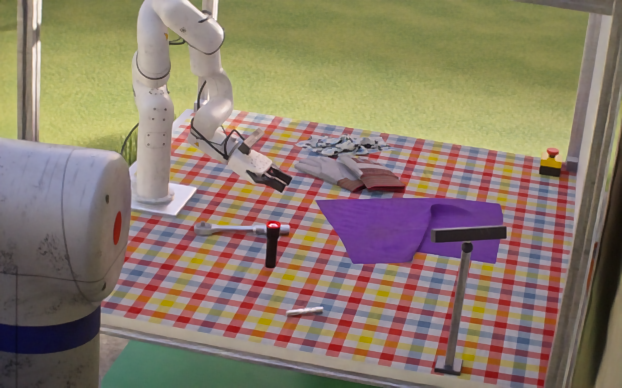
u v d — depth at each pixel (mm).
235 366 3689
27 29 2689
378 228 3499
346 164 3832
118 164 1055
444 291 3185
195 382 3586
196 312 2971
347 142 3988
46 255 1014
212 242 3328
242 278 3154
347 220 3525
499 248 3450
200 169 3779
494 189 3838
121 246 1101
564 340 2717
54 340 1053
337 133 4164
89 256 1013
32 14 2672
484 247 3445
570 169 4037
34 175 1022
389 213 3600
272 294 3090
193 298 3034
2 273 1024
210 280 3128
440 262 3337
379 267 3279
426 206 3670
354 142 4013
